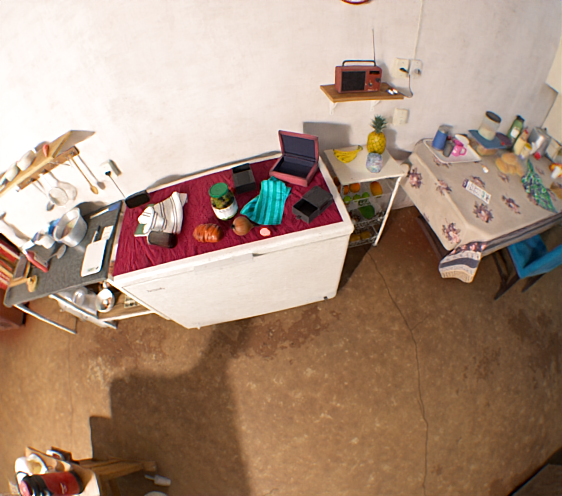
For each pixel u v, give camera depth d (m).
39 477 0.364
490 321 1.570
